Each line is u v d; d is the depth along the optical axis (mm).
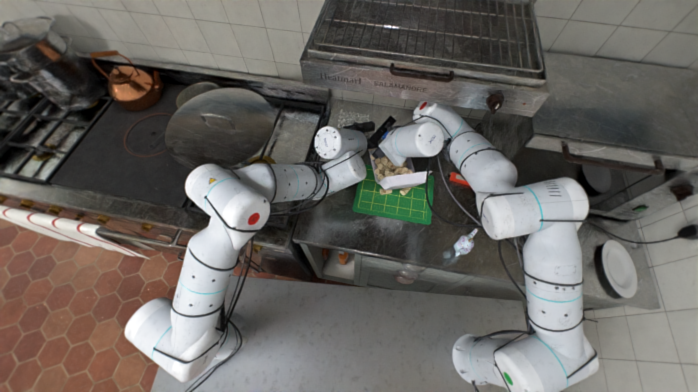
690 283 850
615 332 1069
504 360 655
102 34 1280
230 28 1131
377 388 957
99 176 1138
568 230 551
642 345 960
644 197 907
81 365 1609
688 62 917
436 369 983
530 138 789
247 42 1173
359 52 698
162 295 1787
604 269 948
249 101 906
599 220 1053
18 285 1812
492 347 777
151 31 1215
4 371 1594
